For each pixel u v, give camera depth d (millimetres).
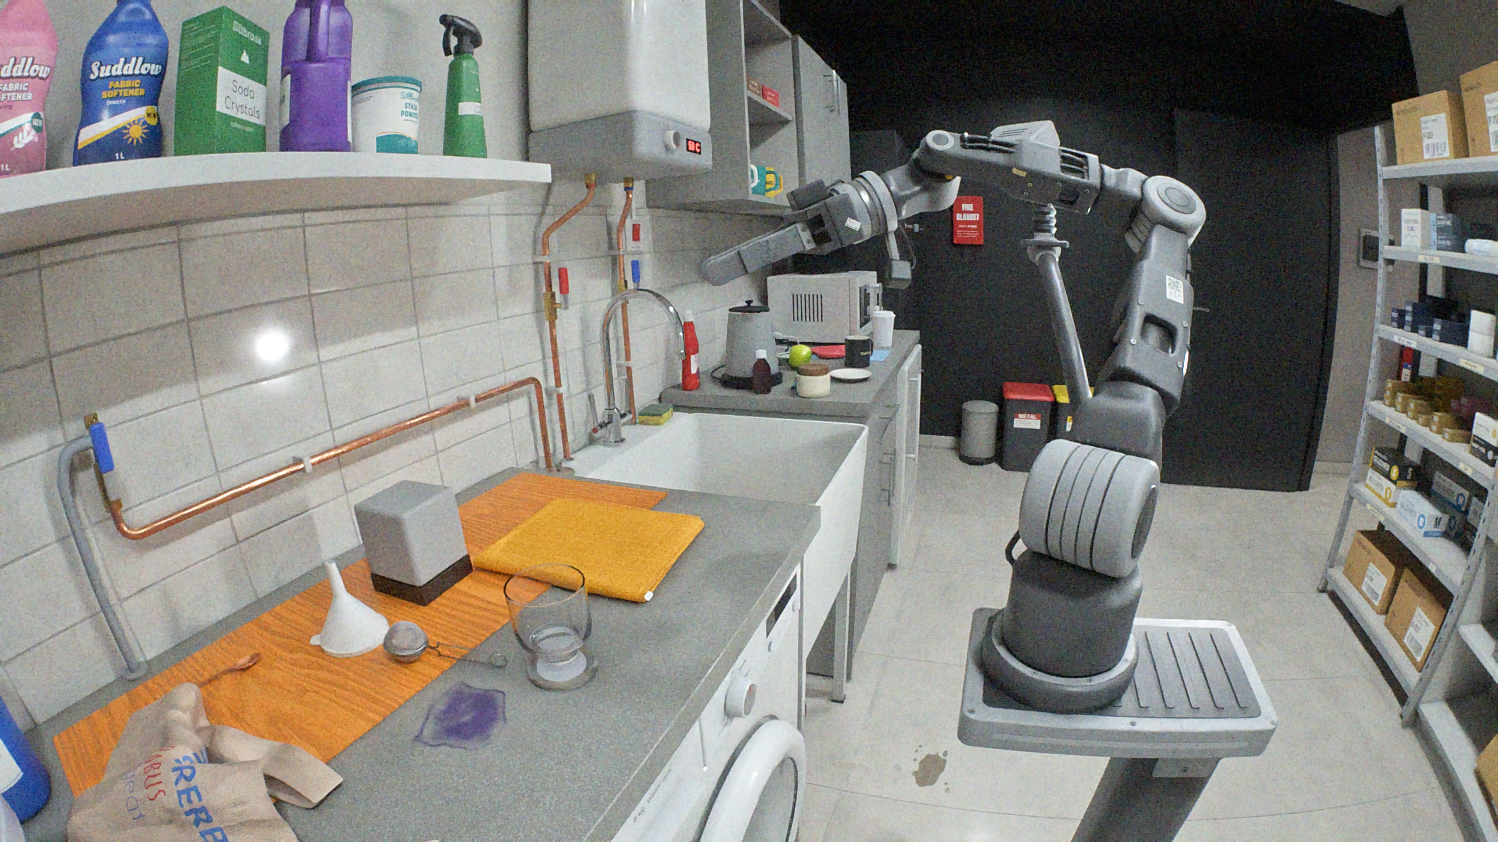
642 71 1015
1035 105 3039
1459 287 1145
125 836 240
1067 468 372
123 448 491
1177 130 2468
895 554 2385
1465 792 522
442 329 1004
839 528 1265
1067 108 2969
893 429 2158
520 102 1115
